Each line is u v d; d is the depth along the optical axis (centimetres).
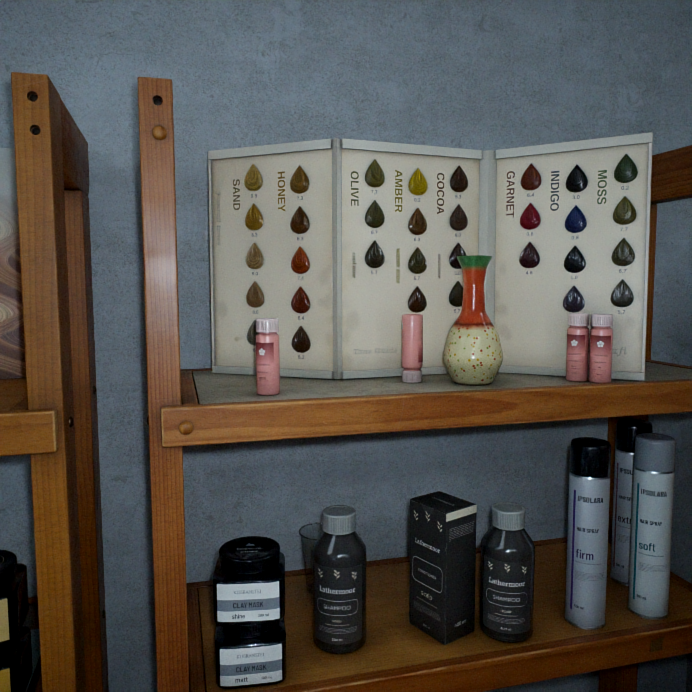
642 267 87.3
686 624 91.5
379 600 99.1
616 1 122.0
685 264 131.6
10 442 67.3
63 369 70.9
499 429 123.8
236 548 80.4
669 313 131.7
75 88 99.1
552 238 92.8
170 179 69.3
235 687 77.2
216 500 110.7
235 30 104.5
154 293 69.9
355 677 79.5
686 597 99.7
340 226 89.2
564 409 82.6
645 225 86.8
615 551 104.9
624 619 93.3
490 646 86.5
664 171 107.5
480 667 82.8
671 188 106.1
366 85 110.9
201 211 105.7
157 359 70.6
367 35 110.2
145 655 109.9
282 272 92.8
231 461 110.7
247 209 94.2
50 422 68.1
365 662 83.0
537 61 118.9
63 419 70.3
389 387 84.0
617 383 85.4
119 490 106.3
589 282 90.7
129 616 108.6
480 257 83.8
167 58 102.1
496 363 84.3
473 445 122.7
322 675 80.2
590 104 122.6
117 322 103.8
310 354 92.1
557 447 127.6
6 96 96.7
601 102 123.2
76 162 85.8
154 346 70.4
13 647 75.5
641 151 86.4
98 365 103.6
